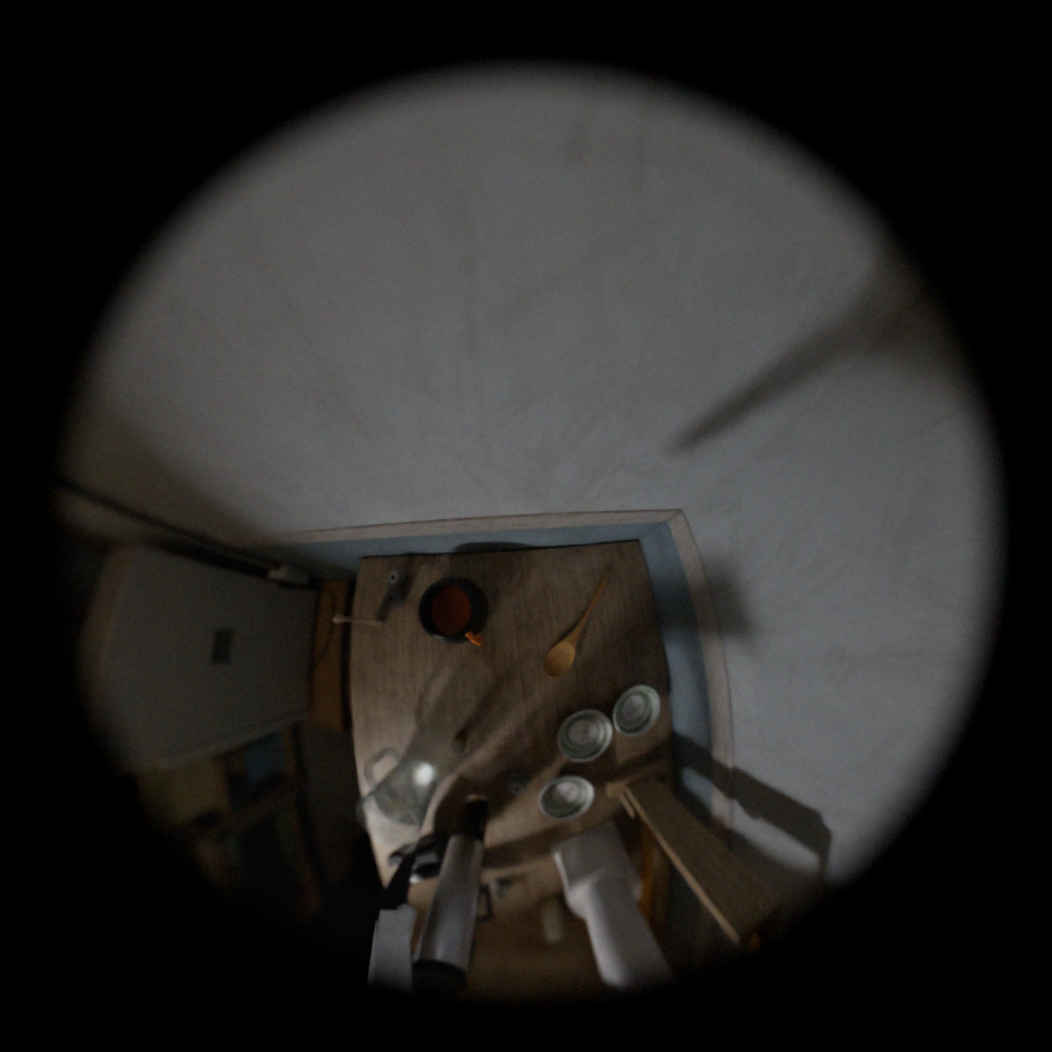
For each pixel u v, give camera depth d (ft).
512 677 0.929
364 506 0.627
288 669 1.116
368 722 0.723
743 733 0.402
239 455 0.268
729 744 0.429
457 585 0.921
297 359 0.172
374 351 0.215
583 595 1.139
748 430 0.395
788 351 0.170
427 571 1.139
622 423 0.419
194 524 0.413
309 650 1.435
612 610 1.107
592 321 0.218
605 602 1.126
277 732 1.615
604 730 0.778
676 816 0.340
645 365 0.281
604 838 0.443
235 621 0.750
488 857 0.404
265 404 0.206
